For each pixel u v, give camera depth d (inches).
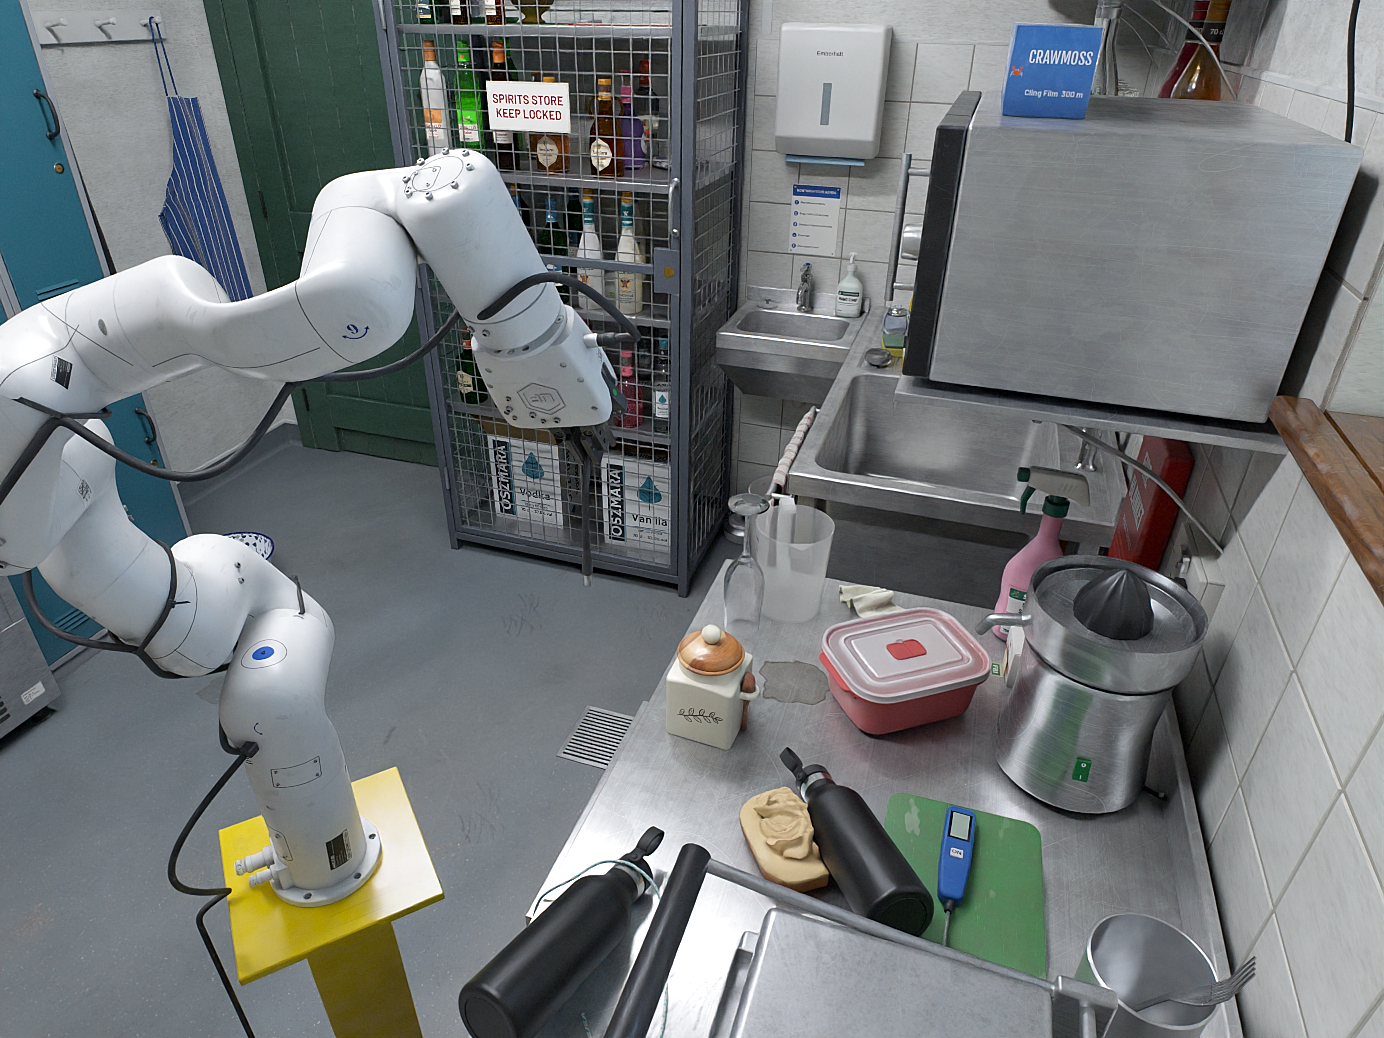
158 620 30.23
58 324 24.01
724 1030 26.88
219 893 37.05
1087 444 68.10
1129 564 39.65
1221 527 42.09
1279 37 46.68
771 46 97.33
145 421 102.95
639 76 99.59
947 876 35.25
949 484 89.41
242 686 32.50
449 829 81.21
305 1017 65.71
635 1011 23.82
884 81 93.13
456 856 78.62
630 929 34.35
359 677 99.46
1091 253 34.94
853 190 101.85
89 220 91.97
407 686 98.24
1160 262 34.27
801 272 108.51
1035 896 35.19
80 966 68.82
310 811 35.89
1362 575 27.63
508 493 122.23
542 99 88.33
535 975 28.97
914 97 95.09
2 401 22.31
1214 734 38.08
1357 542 25.60
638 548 117.89
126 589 29.67
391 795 43.27
